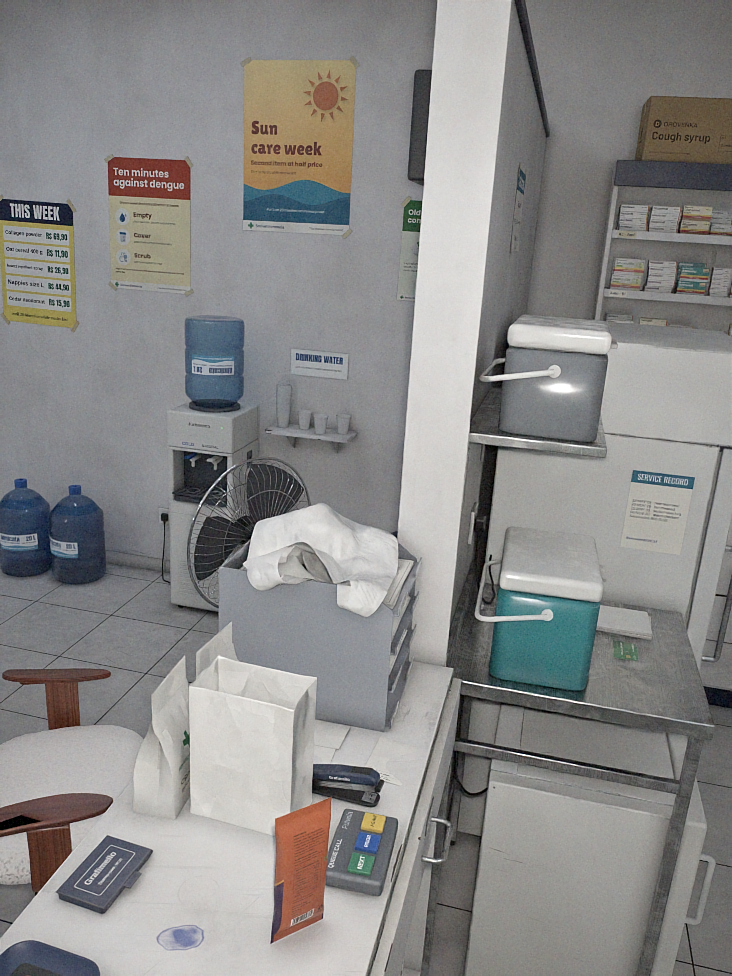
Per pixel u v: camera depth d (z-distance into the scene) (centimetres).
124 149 362.2
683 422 193.8
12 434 421.3
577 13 303.2
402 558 158.5
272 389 377.8
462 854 239.1
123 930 98.8
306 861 94.7
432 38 318.0
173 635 357.0
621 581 209.0
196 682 114.7
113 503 418.0
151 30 344.2
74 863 108.7
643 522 203.1
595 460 201.7
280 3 328.2
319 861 96.1
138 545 421.6
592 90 309.4
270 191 351.1
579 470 203.4
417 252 343.1
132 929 99.0
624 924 179.0
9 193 382.4
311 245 353.7
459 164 137.8
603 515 205.2
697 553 202.0
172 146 356.4
